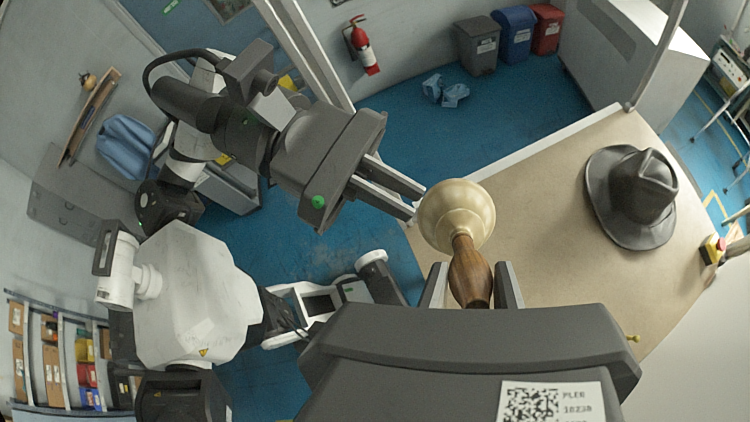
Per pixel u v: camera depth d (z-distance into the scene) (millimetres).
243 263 1859
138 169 1541
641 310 374
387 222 1657
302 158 199
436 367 57
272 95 171
